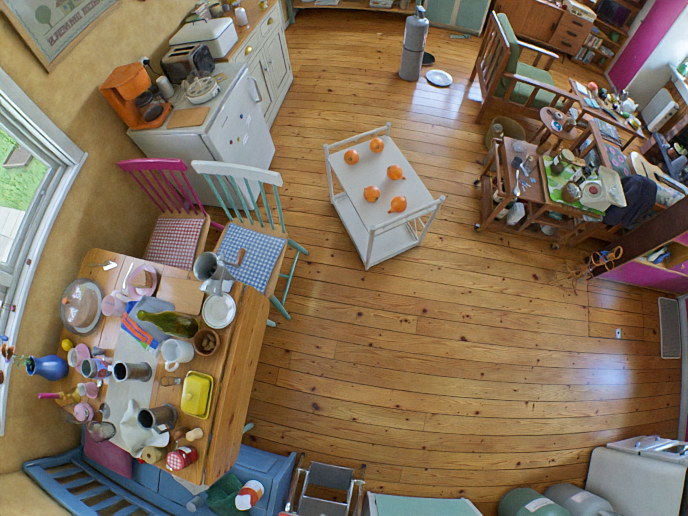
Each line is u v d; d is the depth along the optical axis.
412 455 1.416
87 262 1.108
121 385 0.911
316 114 2.306
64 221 1.002
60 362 0.877
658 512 0.576
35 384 0.831
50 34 0.615
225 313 1.003
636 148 2.173
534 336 1.611
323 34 2.807
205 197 1.860
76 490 0.760
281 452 1.449
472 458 1.380
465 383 1.546
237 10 1.427
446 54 2.617
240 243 1.389
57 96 0.787
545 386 1.492
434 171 2.058
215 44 1.300
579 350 1.547
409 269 1.807
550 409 1.434
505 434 1.413
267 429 1.500
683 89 1.595
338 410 1.532
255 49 1.673
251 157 1.739
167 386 0.915
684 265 1.112
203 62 1.247
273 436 1.484
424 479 1.357
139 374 0.863
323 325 1.708
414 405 1.521
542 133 2.199
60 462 0.852
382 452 1.433
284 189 2.049
